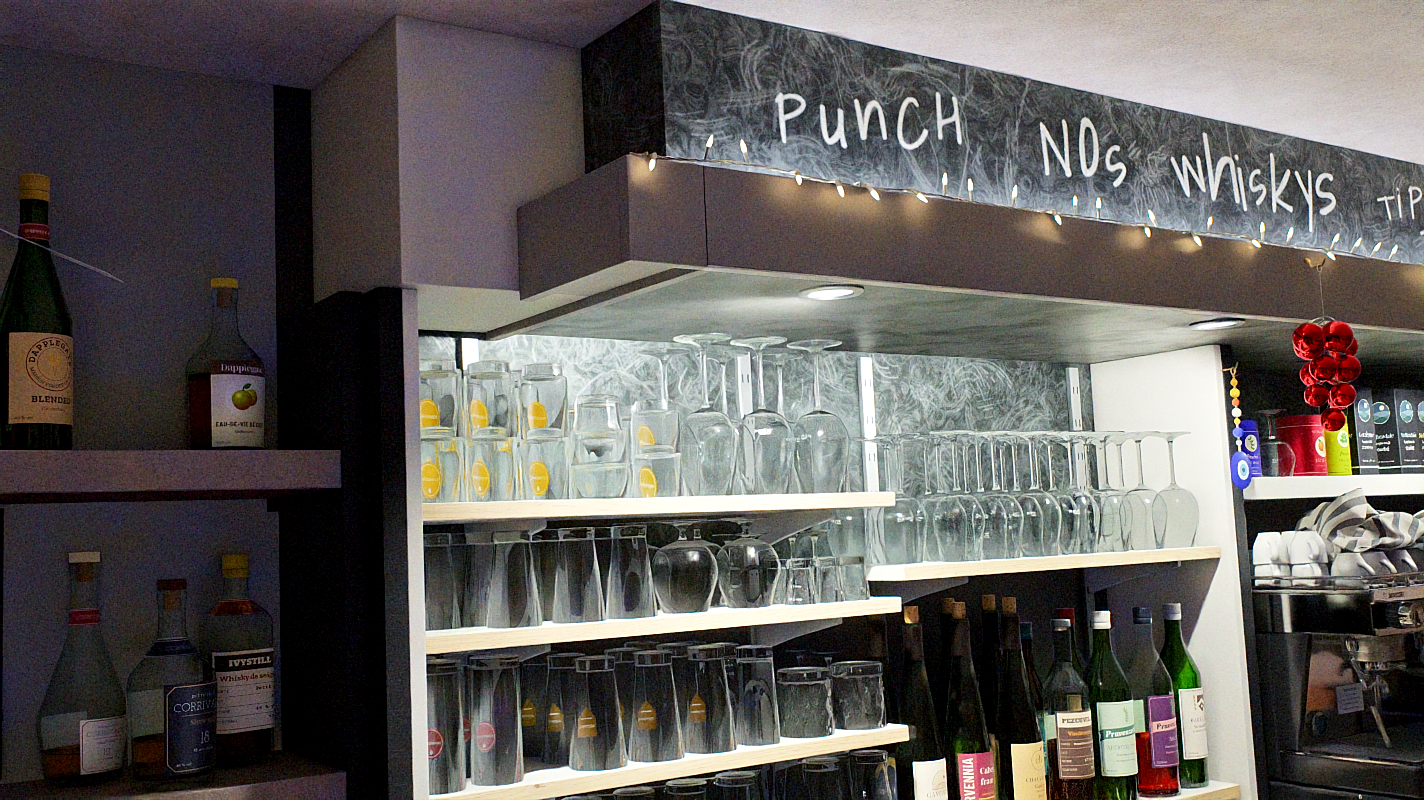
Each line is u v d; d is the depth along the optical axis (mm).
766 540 2141
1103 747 2262
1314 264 2165
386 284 1614
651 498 1785
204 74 1785
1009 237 1776
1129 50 1850
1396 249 2451
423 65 1621
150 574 1681
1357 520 2499
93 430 1662
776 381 2253
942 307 1922
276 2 1564
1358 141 2360
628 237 1448
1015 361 2578
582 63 1746
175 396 1720
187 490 1491
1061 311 2007
